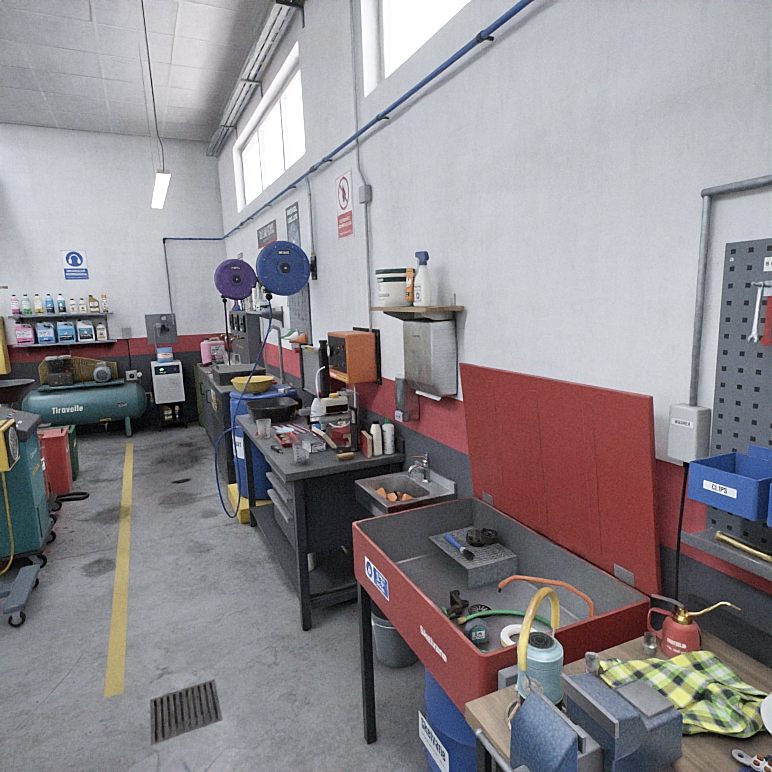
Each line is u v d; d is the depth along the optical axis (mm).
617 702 950
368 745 2201
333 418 3045
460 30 2152
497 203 2042
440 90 2323
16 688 2631
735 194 1255
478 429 2163
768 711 1067
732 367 1263
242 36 4737
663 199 1418
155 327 7802
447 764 1751
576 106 1652
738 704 1106
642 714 984
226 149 7088
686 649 1285
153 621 3104
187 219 7785
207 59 5159
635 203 1495
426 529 2219
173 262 7789
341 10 3200
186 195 7738
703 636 1386
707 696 1149
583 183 1654
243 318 6331
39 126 6953
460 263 2313
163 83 5689
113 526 4445
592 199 1628
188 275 7893
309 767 2113
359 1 2966
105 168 7303
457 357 2412
